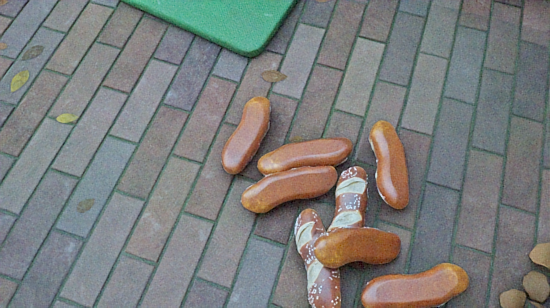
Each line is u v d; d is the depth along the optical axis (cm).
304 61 110.2
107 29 114.4
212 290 85.7
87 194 94.4
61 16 116.2
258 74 108.4
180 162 97.8
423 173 96.9
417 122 102.4
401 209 93.1
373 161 98.0
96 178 96.0
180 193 94.5
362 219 88.4
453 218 92.3
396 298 80.4
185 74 108.3
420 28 114.7
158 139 100.4
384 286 80.9
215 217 92.2
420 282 81.7
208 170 96.9
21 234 90.6
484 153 99.0
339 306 80.6
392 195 88.6
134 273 87.2
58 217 92.6
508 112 103.7
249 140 94.5
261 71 108.8
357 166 97.5
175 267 87.7
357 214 88.3
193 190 94.9
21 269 87.5
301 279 86.7
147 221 91.8
